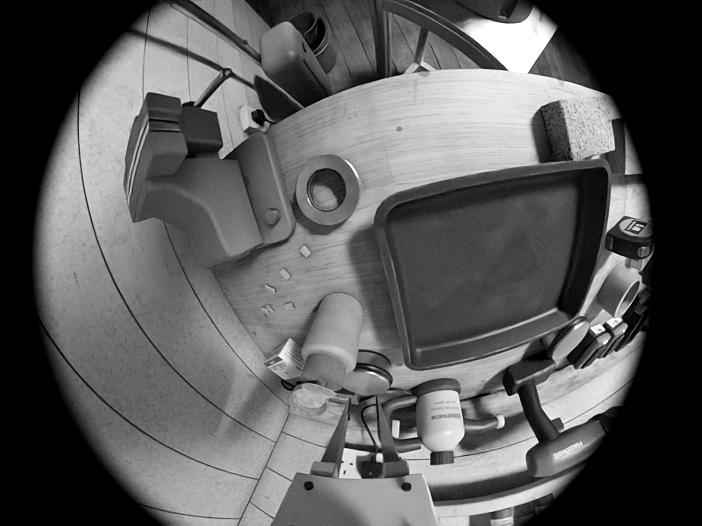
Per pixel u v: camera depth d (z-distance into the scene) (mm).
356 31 481
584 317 83
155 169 58
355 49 556
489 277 145
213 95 236
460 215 131
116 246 101
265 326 288
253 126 360
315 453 255
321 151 141
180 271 208
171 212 103
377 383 209
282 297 237
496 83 64
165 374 137
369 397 316
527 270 125
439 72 80
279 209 163
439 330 190
